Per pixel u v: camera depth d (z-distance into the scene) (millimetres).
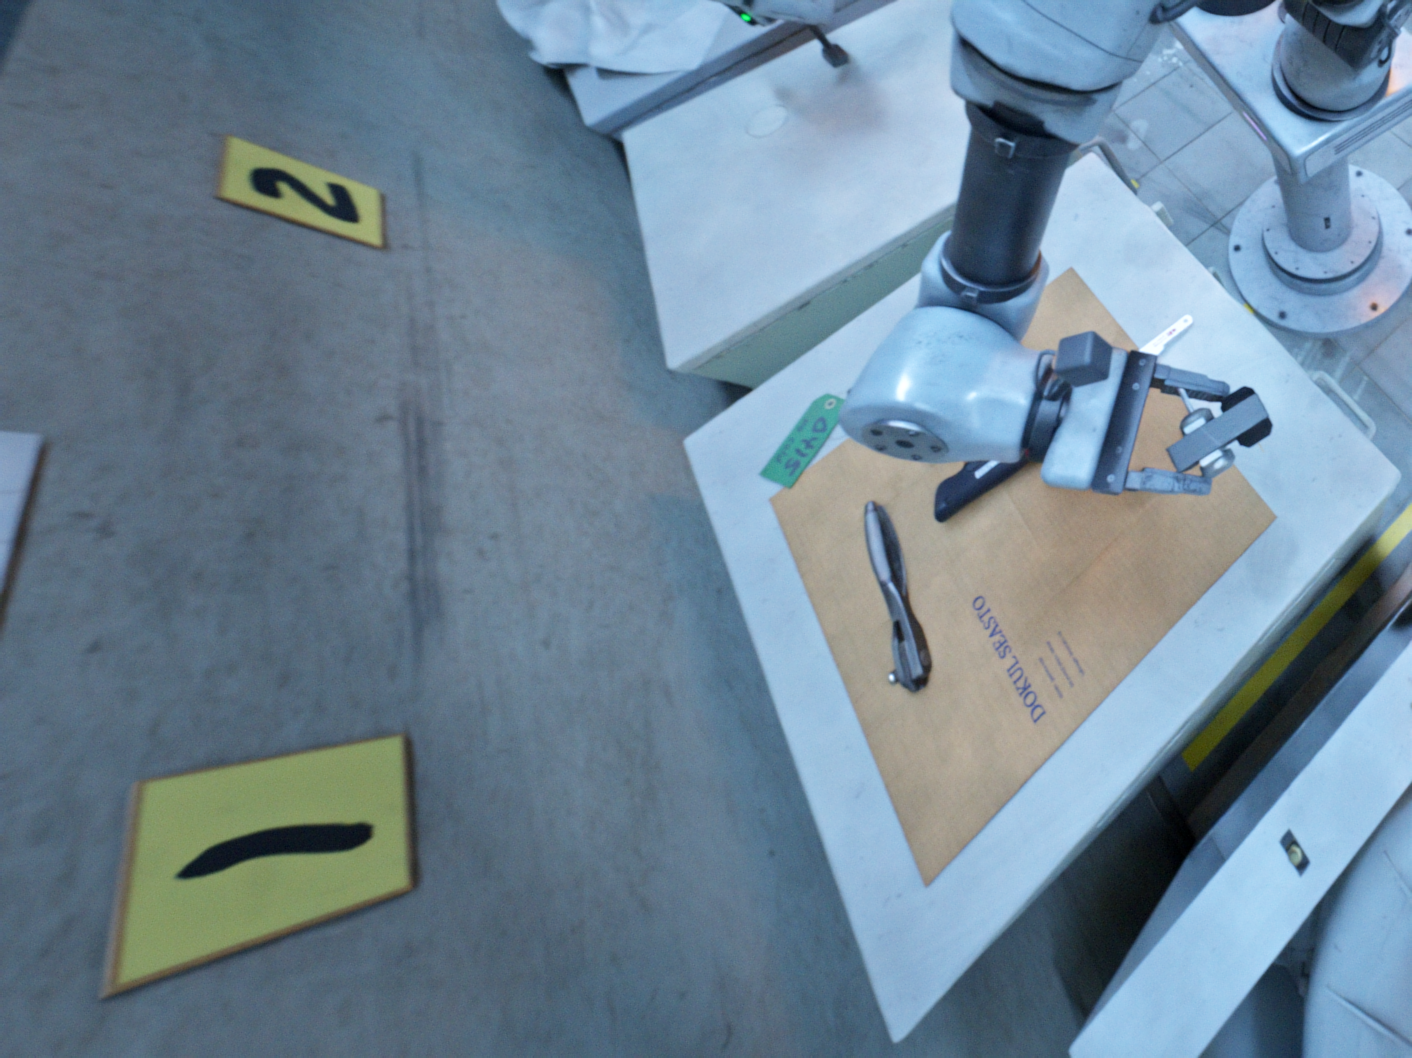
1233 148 1886
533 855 412
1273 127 858
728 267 776
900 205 808
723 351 742
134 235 460
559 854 423
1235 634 540
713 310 746
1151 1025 559
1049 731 510
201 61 588
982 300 396
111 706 323
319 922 329
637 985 411
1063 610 553
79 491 361
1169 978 573
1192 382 440
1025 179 333
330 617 410
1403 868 676
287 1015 306
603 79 968
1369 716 661
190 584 371
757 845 525
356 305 554
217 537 393
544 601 518
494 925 379
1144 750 503
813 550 592
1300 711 1088
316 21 730
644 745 507
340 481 462
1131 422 408
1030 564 574
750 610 574
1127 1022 561
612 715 503
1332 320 1529
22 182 430
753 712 599
